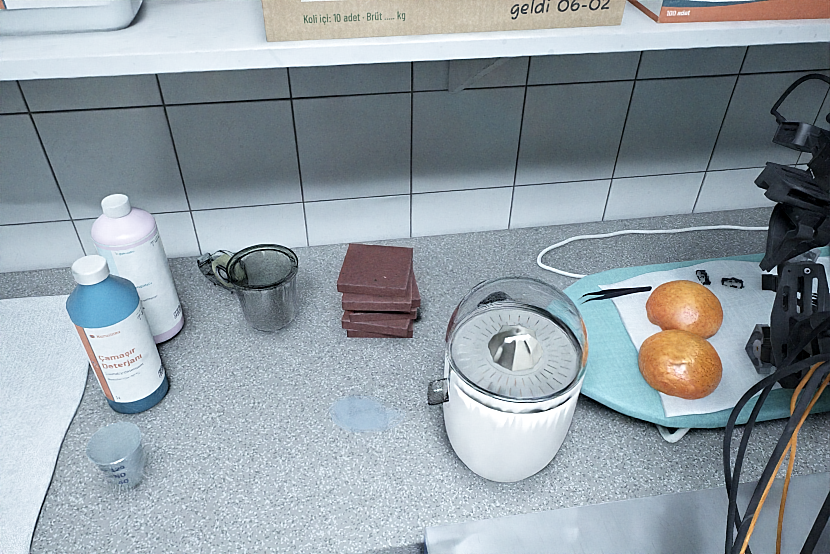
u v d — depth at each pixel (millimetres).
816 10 756
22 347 993
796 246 724
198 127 1048
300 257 1189
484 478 828
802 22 753
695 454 862
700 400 834
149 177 1089
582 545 699
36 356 979
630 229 1277
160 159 1072
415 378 961
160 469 832
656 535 710
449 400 767
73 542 753
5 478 814
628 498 809
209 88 1012
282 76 1019
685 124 1203
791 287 741
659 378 831
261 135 1075
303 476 827
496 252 1210
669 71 1128
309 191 1158
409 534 767
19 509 779
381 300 966
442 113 1105
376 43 677
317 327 1044
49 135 1016
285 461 844
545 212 1277
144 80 987
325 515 785
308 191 1157
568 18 717
